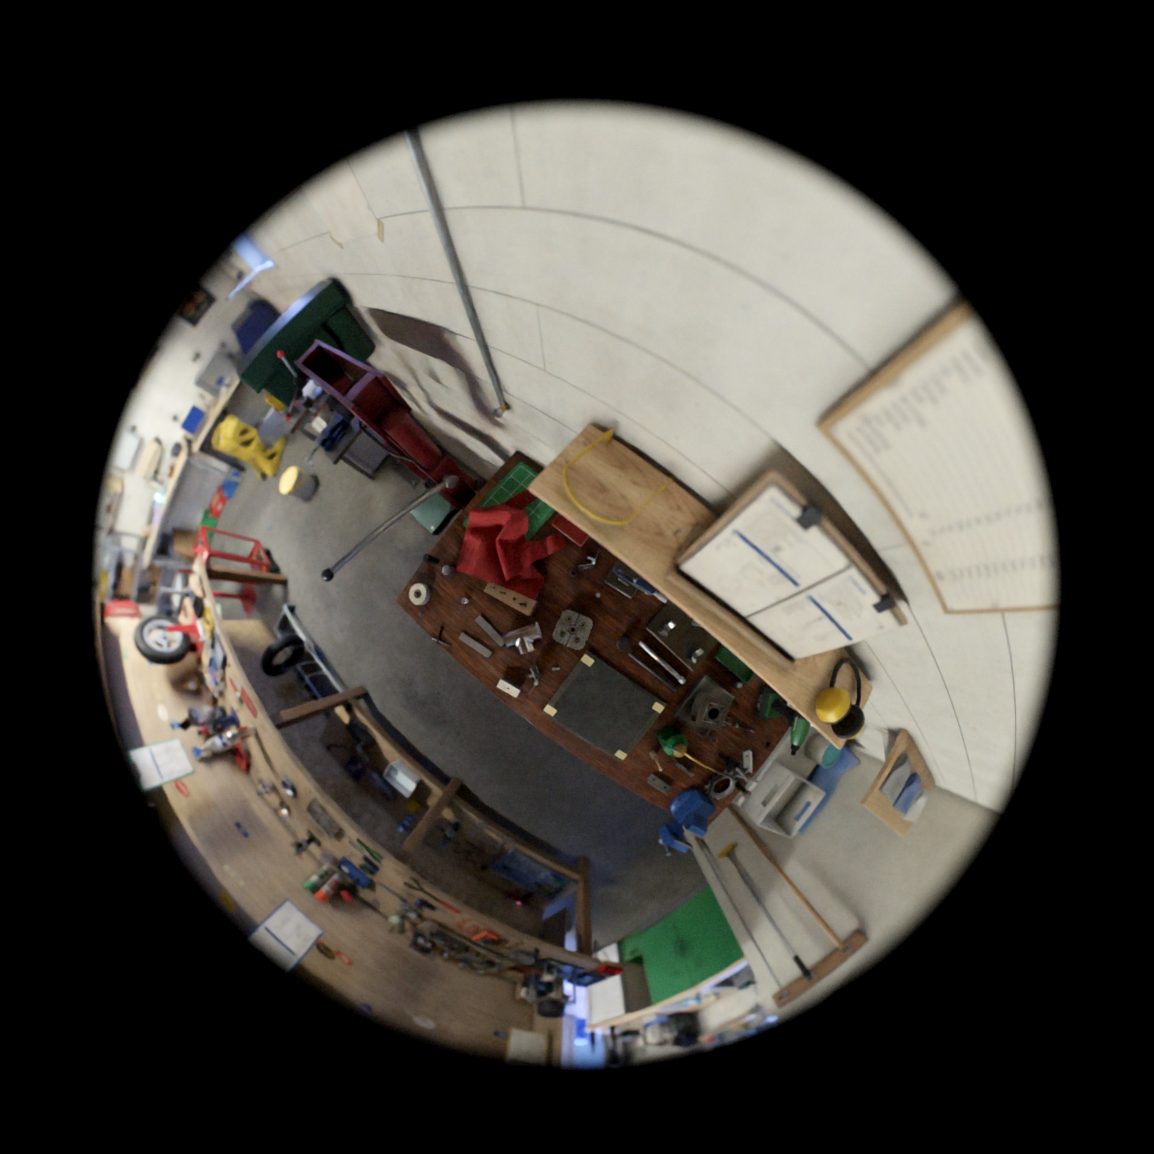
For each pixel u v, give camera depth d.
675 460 0.431
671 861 1.531
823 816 0.766
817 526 0.238
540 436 0.692
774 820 0.781
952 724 0.230
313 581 1.753
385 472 1.836
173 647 0.596
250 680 1.200
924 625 0.223
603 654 0.825
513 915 1.136
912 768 0.385
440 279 0.290
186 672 0.707
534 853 1.359
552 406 0.523
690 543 0.437
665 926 1.266
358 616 1.727
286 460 1.880
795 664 0.428
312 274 0.347
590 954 0.720
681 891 1.485
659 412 0.356
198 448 1.153
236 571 1.211
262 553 1.614
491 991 0.503
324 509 1.814
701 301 0.170
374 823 1.205
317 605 1.734
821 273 0.080
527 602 0.795
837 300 0.089
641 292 0.195
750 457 0.308
